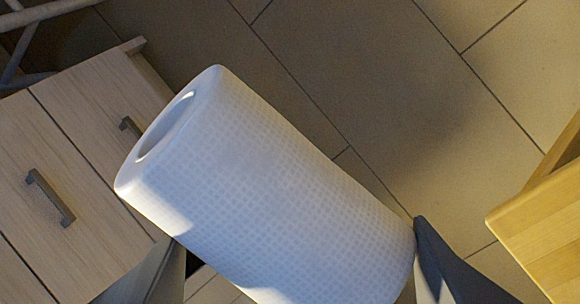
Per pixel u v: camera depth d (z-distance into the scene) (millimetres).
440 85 1361
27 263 1281
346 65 1450
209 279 1590
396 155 1475
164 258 208
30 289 1260
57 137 1431
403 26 1352
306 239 202
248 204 197
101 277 1340
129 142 1516
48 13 1620
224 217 197
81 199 1395
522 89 1283
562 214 437
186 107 220
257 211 198
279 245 201
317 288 206
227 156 194
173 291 215
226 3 1542
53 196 1332
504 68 1284
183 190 194
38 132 1414
